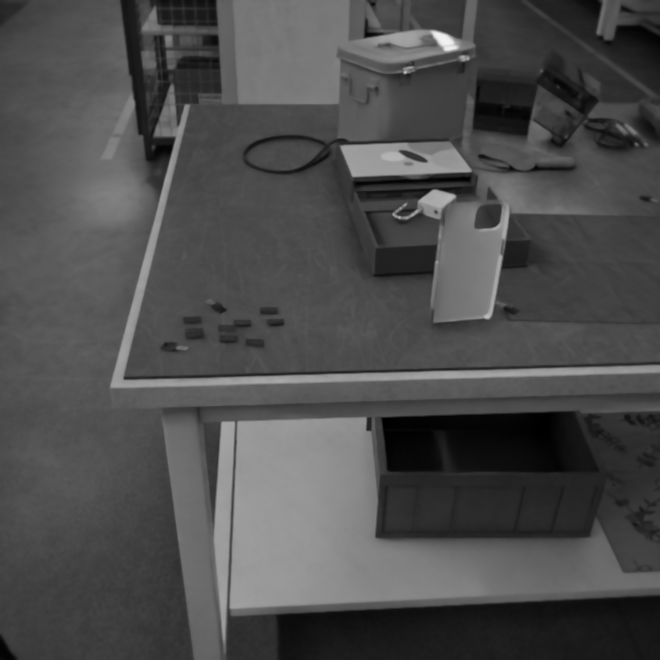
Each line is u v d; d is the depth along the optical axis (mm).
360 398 811
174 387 785
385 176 1144
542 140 1386
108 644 1477
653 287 958
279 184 1199
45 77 4523
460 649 1483
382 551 1410
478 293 873
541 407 896
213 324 870
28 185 3241
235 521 1462
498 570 1380
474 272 855
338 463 1597
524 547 1424
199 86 3459
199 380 791
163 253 1006
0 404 2059
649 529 1465
